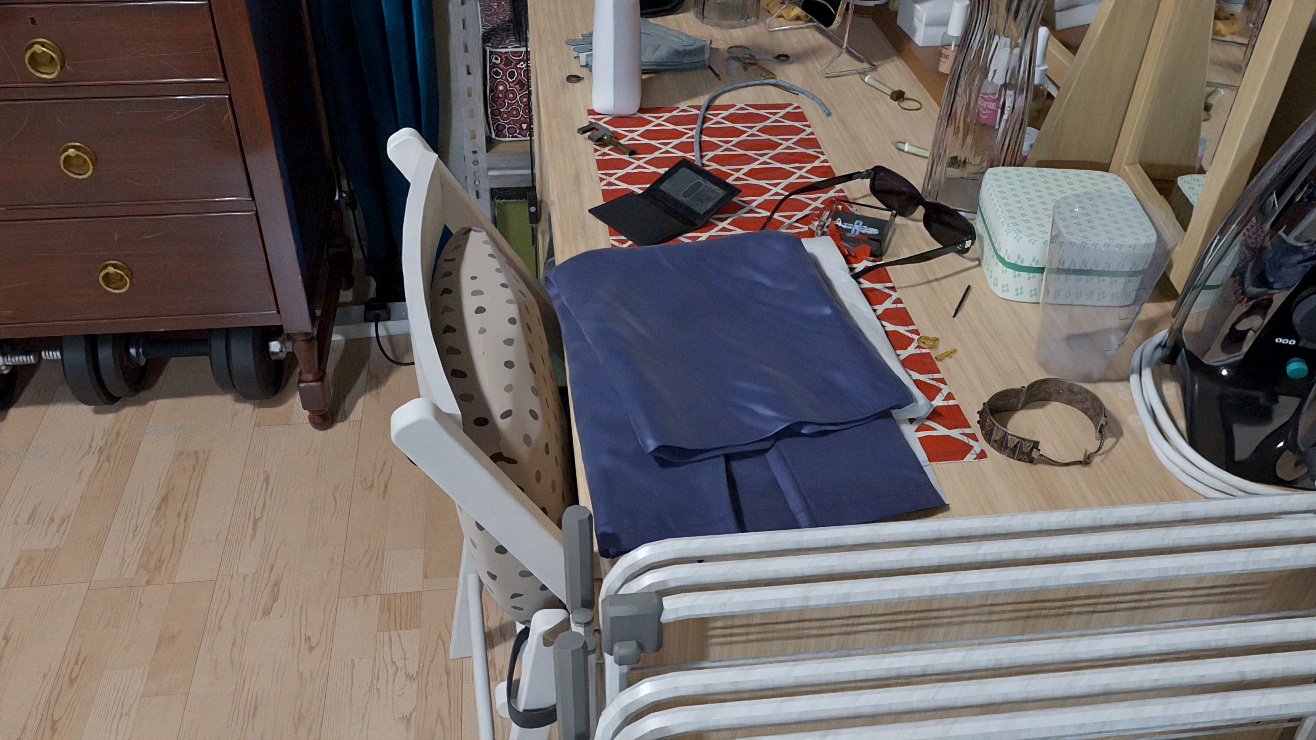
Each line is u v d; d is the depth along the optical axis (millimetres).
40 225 1587
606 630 581
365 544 1688
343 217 2356
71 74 1461
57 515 1720
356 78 2117
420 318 843
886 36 1336
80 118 1499
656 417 712
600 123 1132
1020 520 643
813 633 743
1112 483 726
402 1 2046
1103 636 579
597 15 1088
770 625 732
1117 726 532
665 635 725
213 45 1461
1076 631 705
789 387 760
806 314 823
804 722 538
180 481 1786
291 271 1683
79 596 1594
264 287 1695
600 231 964
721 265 873
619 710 552
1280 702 541
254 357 1833
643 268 861
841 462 721
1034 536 710
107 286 1649
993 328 862
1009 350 840
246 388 1863
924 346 837
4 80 1455
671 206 991
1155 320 876
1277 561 618
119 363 1836
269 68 1580
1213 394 756
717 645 739
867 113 1169
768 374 768
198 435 1875
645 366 755
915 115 1168
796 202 1011
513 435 841
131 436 1868
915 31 1274
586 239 953
